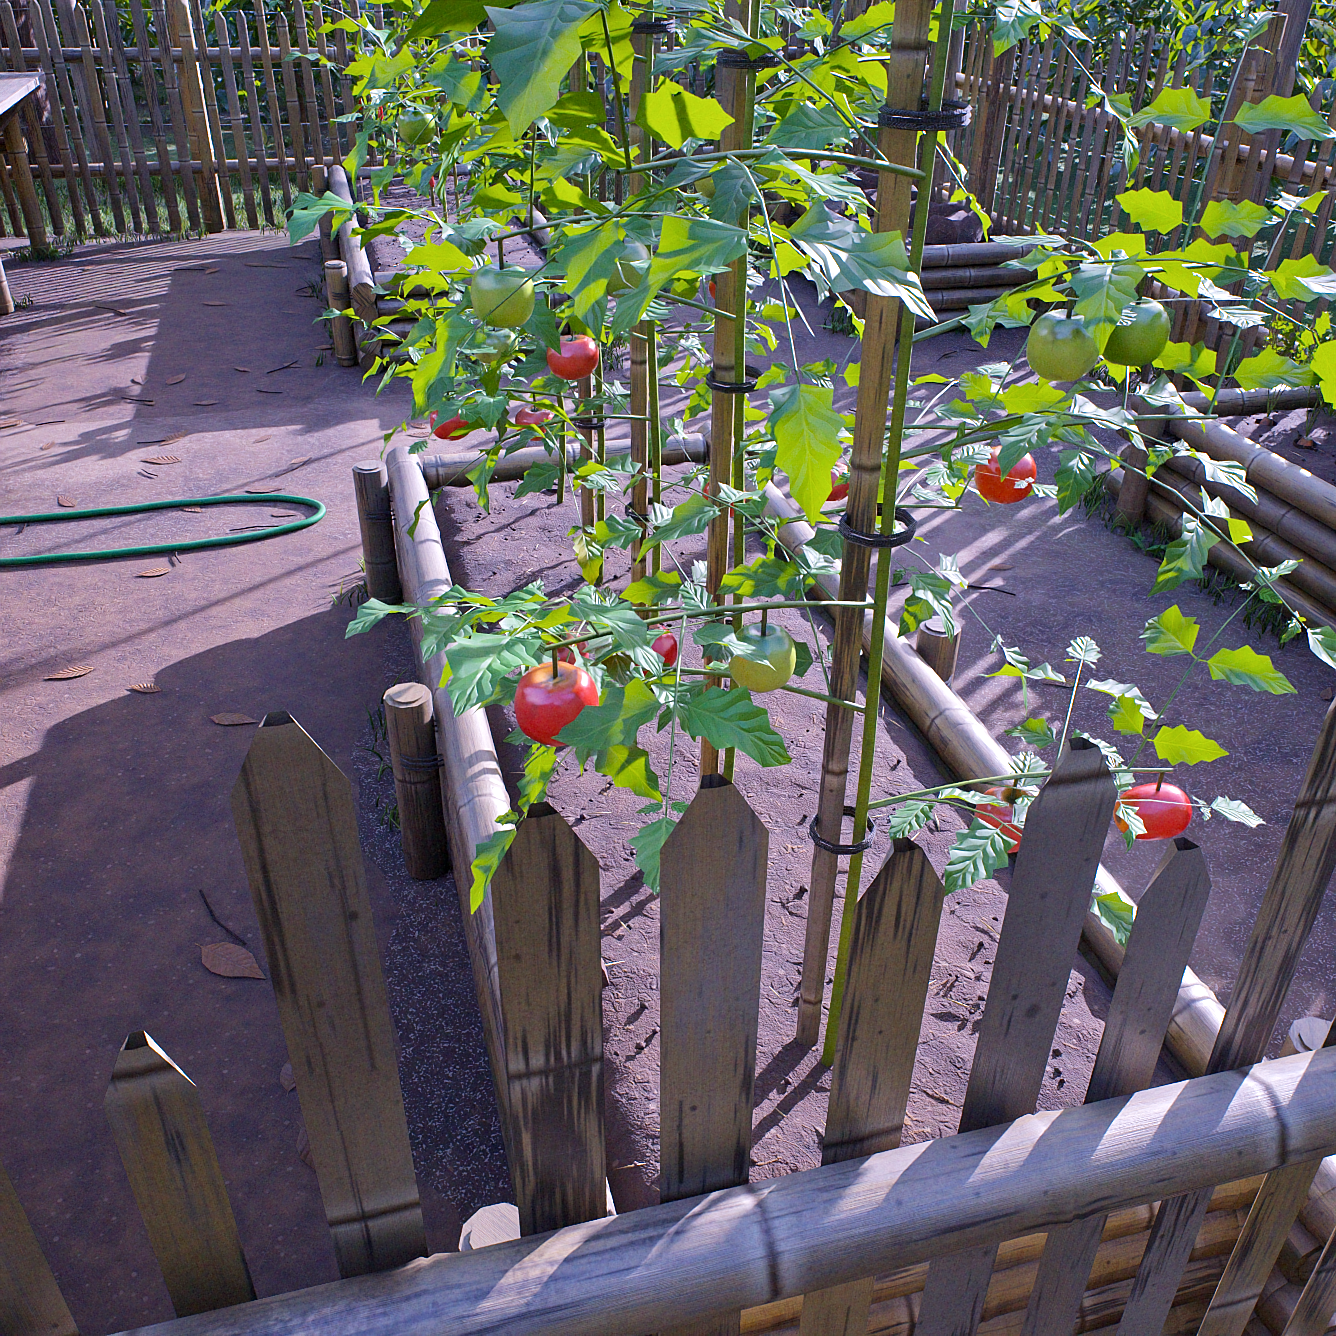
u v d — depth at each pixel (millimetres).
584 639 905
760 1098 1278
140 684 2448
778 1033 1355
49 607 2716
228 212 5741
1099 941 1477
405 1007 1750
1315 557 2644
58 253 5397
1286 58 3730
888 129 856
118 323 4556
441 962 1826
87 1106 1593
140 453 3482
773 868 1584
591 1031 578
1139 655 2622
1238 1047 738
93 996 1754
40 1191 1487
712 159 722
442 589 2154
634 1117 1261
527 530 2445
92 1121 1574
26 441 3544
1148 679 2540
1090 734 2364
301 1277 1400
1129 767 1158
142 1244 1431
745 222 1197
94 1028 1704
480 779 1679
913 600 1331
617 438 3647
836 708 1106
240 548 2982
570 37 497
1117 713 1187
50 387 3945
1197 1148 671
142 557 2932
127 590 2790
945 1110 1272
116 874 1974
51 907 1907
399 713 1802
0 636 2606
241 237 5769
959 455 1251
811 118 791
